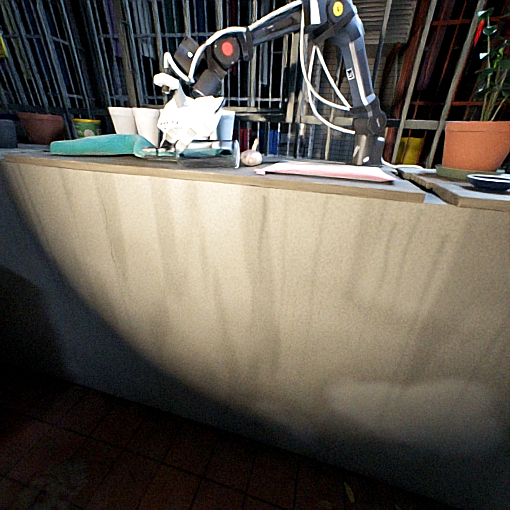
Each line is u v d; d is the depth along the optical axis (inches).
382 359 25.83
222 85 35.76
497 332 21.67
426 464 30.37
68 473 33.28
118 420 39.14
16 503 30.73
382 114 28.16
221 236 24.73
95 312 34.80
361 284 23.06
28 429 37.78
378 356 25.80
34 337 41.57
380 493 32.71
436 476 30.74
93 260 30.70
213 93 22.51
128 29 35.90
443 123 31.32
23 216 30.65
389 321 23.86
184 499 31.30
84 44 121.16
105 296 32.87
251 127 121.97
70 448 35.72
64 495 31.42
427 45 94.76
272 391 32.11
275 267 24.61
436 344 23.59
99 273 31.37
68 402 41.39
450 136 25.58
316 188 19.96
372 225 20.70
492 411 25.01
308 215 21.73
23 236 32.13
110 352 37.85
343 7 22.58
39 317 38.81
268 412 34.07
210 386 34.96
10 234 32.59
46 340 41.04
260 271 25.23
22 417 39.23
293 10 22.21
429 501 32.36
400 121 32.51
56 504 30.71
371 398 28.37
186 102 22.16
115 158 28.06
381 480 33.78
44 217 29.84
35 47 113.43
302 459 35.54
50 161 25.42
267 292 26.04
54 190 27.76
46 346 41.81
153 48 108.61
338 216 21.11
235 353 30.95
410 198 18.53
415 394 26.58
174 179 23.53
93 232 28.83
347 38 24.38
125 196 25.70
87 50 121.91
